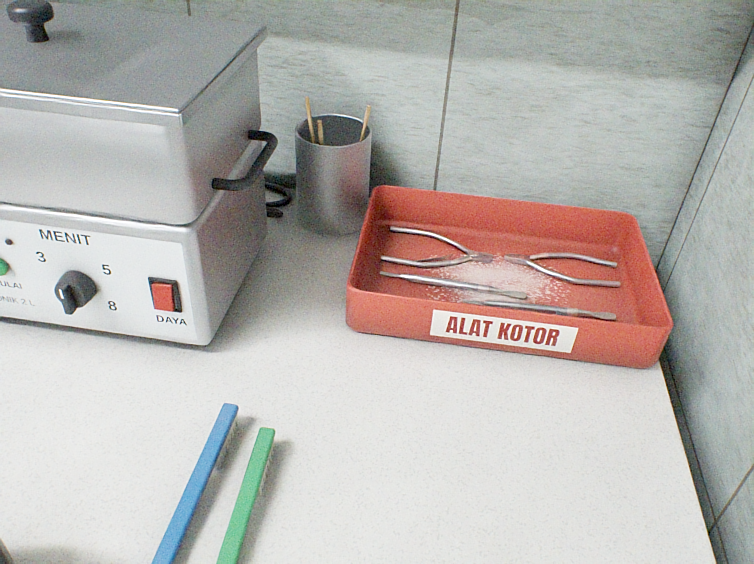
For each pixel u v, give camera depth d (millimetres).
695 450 546
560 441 447
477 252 609
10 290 480
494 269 599
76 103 371
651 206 657
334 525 388
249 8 598
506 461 432
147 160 392
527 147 639
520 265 606
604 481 423
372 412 459
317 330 524
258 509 394
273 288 564
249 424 445
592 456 439
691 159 621
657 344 487
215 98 427
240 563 366
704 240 586
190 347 501
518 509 403
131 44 446
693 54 564
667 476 429
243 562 367
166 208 412
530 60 588
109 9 507
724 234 546
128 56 428
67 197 419
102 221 429
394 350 510
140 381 471
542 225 629
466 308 491
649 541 391
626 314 557
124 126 380
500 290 564
